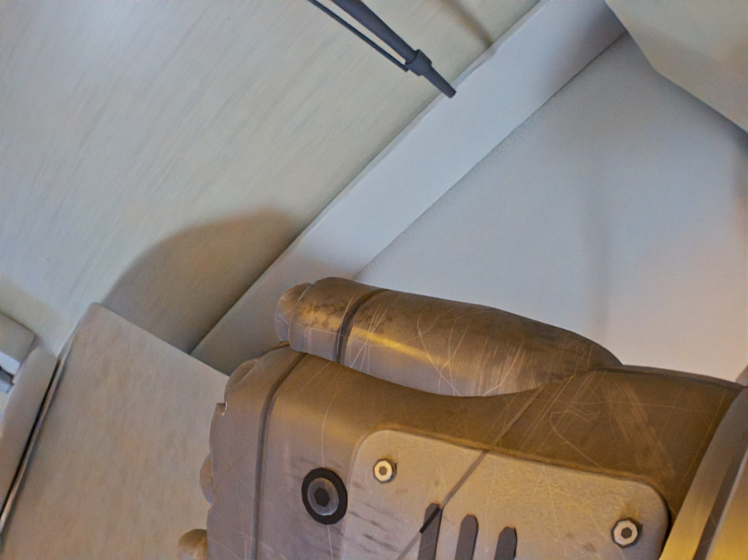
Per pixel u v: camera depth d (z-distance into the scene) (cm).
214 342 51.3
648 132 28.8
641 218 26.2
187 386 36.7
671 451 5.3
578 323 26.1
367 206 43.5
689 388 5.9
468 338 7.3
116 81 36.2
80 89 36.1
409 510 6.4
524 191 35.4
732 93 19.0
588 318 25.8
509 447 6.2
